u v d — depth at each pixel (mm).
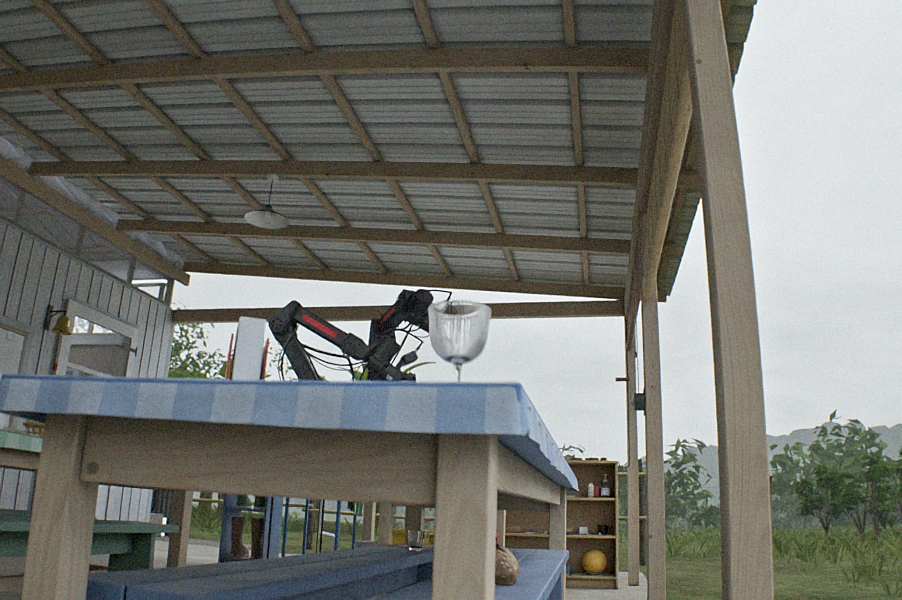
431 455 899
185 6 3221
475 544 837
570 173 4193
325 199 5287
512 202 4967
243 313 6966
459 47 3324
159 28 3442
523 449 1250
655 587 3377
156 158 4978
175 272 7115
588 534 5588
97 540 2757
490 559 852
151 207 5995
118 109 4333
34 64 3853
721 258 1498
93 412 917
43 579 935
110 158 5069
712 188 1550
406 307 2193
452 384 838
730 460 1368
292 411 865
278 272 7047
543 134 4010
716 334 1470
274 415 866
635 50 3043
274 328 2040
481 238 5445
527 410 863
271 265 7209
